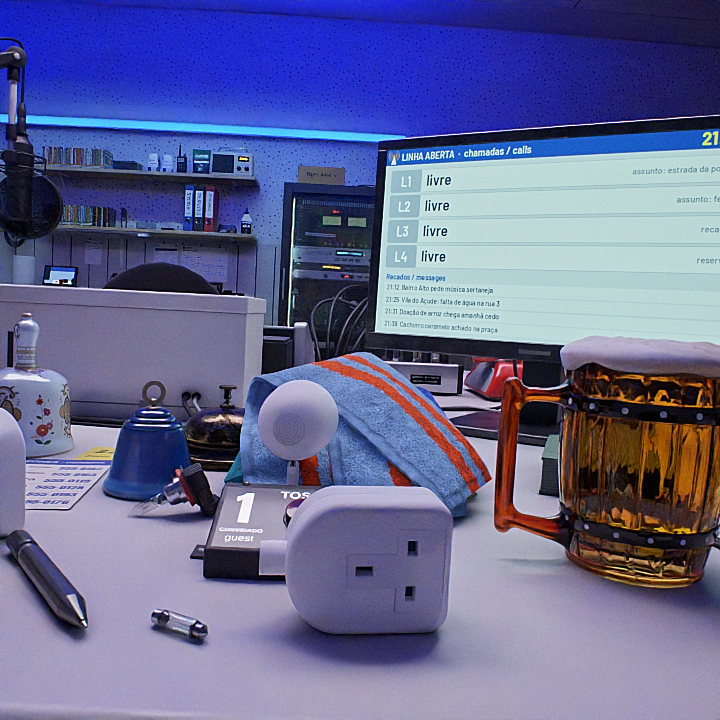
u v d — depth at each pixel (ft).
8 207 4.591
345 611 1.018
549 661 0.979
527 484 2.052
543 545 1.495
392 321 3.215
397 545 1.022
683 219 2.614
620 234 2.726
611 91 13.732
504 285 2.957
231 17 13.402
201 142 13.558
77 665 0.897
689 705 0.875
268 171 13.639
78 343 2.787
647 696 0.894
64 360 2.790
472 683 0.910
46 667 0.887
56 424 2.101
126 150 13.523
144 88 13.448
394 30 13.517
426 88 13.617
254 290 13.806
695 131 2.591
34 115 13.395
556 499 1.893
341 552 1.010
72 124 13.350
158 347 2.798
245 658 0.945
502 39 13.593
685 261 2.611
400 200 3.194
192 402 2.715
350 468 1.649
